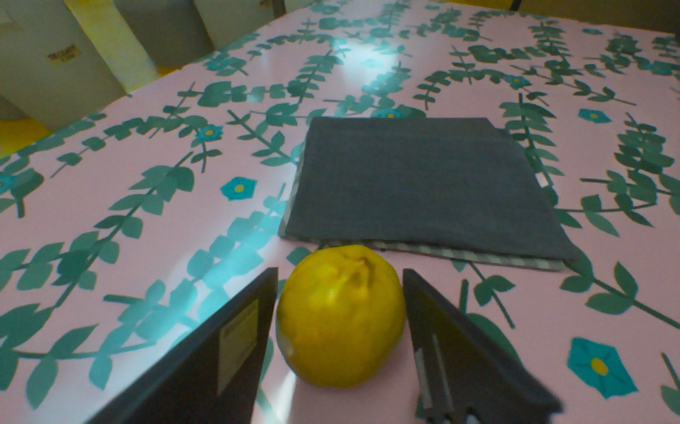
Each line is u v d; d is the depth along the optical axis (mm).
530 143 240
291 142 246
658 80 305
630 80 305
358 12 464
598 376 130
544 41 376
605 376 130
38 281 166
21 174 225
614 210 192
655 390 127
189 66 345
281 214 195
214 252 176
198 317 151
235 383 63
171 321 150
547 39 380
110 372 135
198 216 195
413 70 329
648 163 221
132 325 149
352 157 219
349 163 215
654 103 276
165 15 1699
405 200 190
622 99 281
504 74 319
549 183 209
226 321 58
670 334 141
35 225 192
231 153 238
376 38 392
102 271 169
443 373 63
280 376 132
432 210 184
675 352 136
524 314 149
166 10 1685
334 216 181
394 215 179
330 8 479
